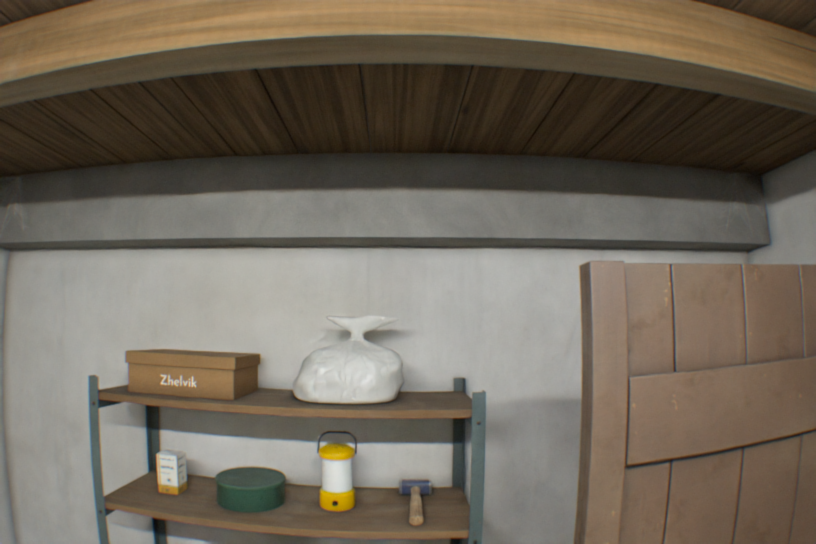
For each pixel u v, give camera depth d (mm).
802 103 599
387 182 1300
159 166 1312
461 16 558
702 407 488
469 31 555
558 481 1304
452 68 860
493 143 1231
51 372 1352
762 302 522
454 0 562
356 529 983
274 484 1096
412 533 972
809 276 527
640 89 882
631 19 561
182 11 564
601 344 501
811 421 481
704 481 489
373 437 1329
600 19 560
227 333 1373
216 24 560
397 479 1310
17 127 971
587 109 1001
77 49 560
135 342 1369
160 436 1326
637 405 491
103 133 1082
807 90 556
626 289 526
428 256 1404
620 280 511
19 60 562
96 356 1361
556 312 1379
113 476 1304
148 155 1265
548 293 1387
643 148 1197
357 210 1288
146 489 1114
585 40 554
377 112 1058
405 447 1324
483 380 1352
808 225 1091
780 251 1226
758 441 480
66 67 560
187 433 1328
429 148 1278
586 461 493
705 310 521
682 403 490
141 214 1291
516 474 1309
